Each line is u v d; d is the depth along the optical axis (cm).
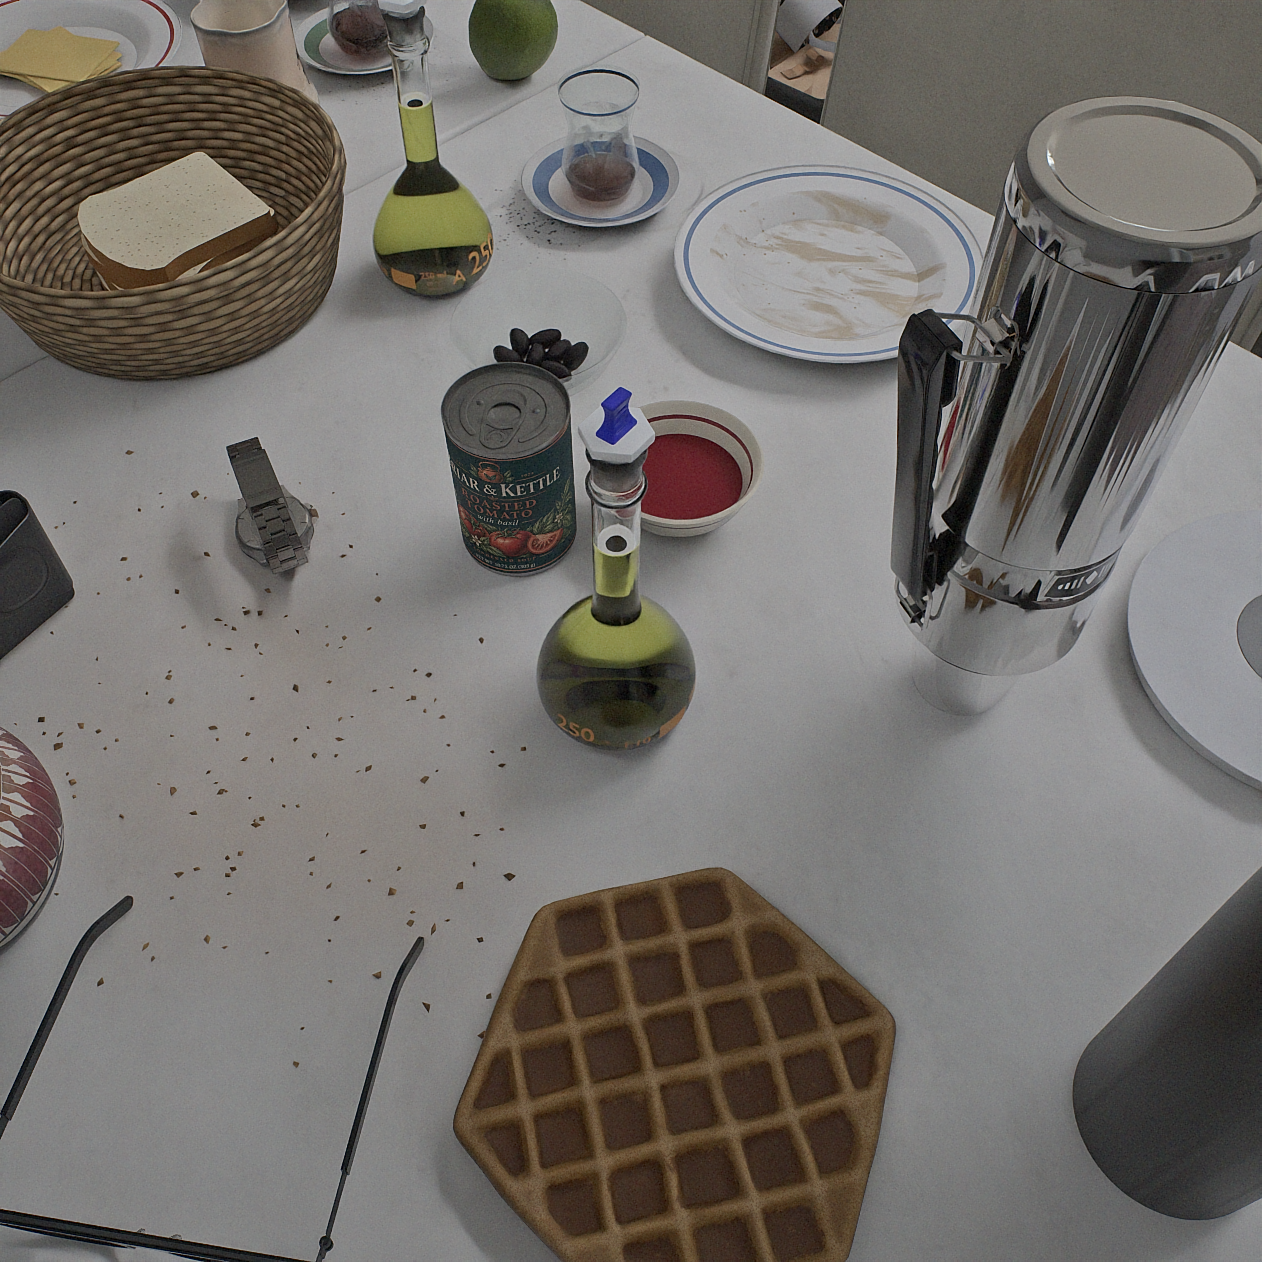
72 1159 51.6
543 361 77.9
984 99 111.7
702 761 62.9
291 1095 53.2
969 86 112.1
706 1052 52.4
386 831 60.6
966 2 108.2
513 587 69.5
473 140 95.0
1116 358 41.7
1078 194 40.0
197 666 66.4
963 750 63.3
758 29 126.4
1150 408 43.6
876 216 87.4
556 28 96.9
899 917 58.0
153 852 60.0
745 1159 50.1
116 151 88.0
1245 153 41.3
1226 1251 49.5
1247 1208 50.5
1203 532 69.5
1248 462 75.1
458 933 57.5
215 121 88.2
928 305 81.2
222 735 63.8
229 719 64.4
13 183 83.5
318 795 61.8
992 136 113.0
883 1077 51.8
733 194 87.6
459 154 94.0
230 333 76.6
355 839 60.4
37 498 73.5
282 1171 51.4
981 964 56.6
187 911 58.2
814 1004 53.8
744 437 71.2
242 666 66.4
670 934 55.5
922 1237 49.9
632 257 86.6
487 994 55.7
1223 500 73.3
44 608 67.4
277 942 57.3
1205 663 64.4
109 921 56.1
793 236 87.2
